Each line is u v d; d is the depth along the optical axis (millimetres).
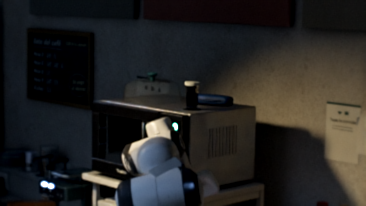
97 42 4047
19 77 4531
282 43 3267
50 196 3464
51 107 4346
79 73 4143
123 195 2144
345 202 3114
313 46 3165
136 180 2165
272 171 3349
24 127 4533
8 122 4639
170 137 2527
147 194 2135
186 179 2144
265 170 3374
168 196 2131
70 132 4249
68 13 4130
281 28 3265
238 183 3142
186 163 2638
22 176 4277
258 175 3402
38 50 4370
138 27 3836
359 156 3057
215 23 3504
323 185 3179
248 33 3383
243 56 3411
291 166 3281
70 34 4156
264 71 3340
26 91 4494
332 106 3123
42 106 4401
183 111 2958
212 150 2987
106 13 3929
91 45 4057
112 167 3153
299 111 3234
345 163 3102
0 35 4633
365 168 3042
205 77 3567
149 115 2989
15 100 4574
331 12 3052
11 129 4623
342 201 3123
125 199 2141
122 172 3115
